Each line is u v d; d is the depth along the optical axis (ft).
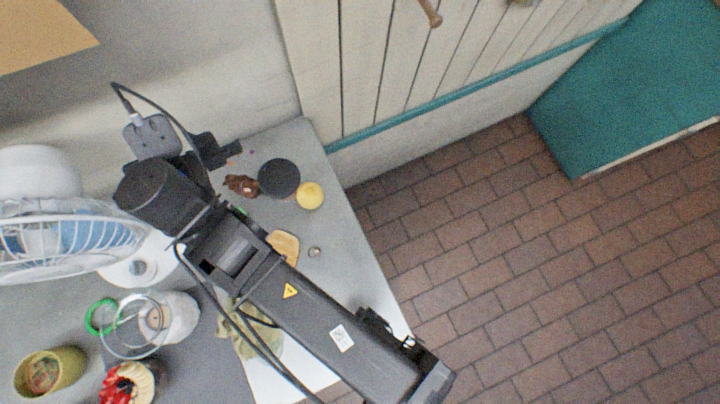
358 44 2.195
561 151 5.587
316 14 1.810
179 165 1.367
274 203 2.628
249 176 2.673
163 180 1.065
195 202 1.134
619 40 4.049
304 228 2.588
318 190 2.430
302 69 2.183
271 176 2.329
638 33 3.843
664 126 3.991
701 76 3.502
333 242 2.567
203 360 2.374
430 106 3.593
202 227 1.124
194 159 1.463
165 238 2.479
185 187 1.143
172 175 1.100
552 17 3.070
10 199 1.432
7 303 2.461
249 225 1.173
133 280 2.411
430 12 1.866
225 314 1.040
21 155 1.626
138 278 2.415
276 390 2.346
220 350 2.388
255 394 2.339
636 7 3.764
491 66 3.442
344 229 2.588
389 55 2.465
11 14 0.843
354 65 2.391
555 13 3.001
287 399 2.334
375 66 2.519
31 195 1.583
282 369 1.001
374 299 2.480
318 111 2.767
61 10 0.875
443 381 1.000
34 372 2.213
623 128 4.444
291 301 1.084
